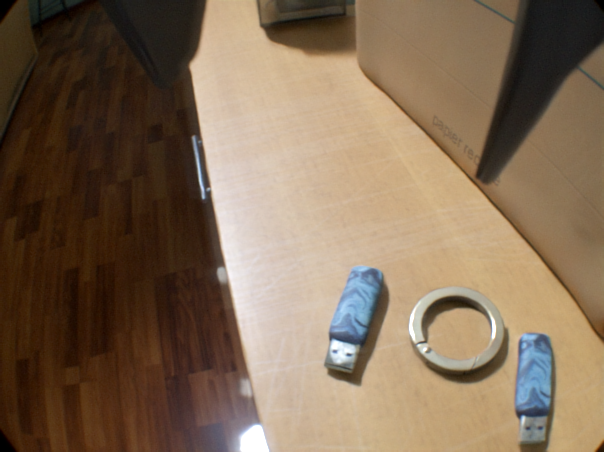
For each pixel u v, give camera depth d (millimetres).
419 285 219
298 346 204
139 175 1719
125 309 1327
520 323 200
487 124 227
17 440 1006
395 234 241
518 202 224
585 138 164
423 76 267
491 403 177
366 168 275
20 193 1730
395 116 307
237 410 1108
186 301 1334
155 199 1624
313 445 174
